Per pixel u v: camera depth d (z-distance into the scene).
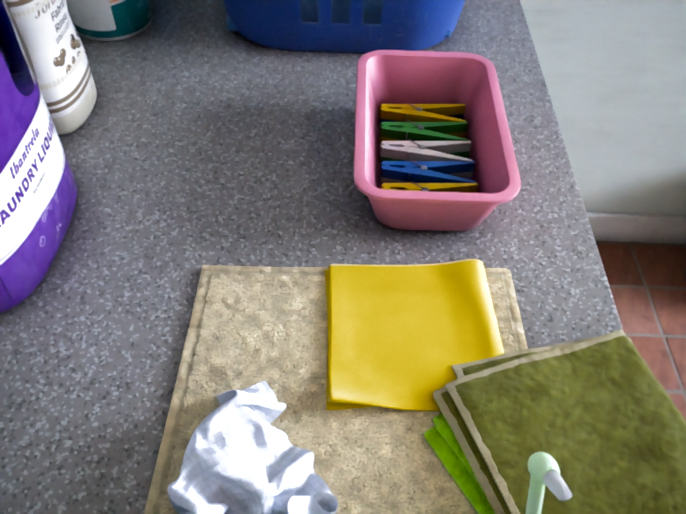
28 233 0.479
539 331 0.488
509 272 0.521
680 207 1.720
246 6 0.707
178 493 0.371
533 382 0.435
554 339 0.483
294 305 0.495
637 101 1.480
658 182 1.658
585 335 0.486
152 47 0.743
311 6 0.787
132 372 0.458
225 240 0.544
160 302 0.500
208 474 0.381
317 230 0.554
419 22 0.708
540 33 1.364
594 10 1.322
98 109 0.663
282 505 0.388
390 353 0.466
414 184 0.558
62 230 0.534
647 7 1.314
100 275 0.517
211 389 0.446
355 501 0.396
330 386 0.440
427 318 0.487
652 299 1.674
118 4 0.721
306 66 0.723
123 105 0.668
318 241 0.545
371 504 0.395
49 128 0.510
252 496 0.379
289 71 0.715
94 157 0.613
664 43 1.371
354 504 0.395
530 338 0.483
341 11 0.779
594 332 0.488
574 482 0.391
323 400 0.441
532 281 0.520
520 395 0.428
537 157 0.624
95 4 0.714
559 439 0.409
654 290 1.694
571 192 0.591
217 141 0.632
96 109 0.663
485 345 0.469
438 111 0.637
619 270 1.738
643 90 1.458
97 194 0.579
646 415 0.424
